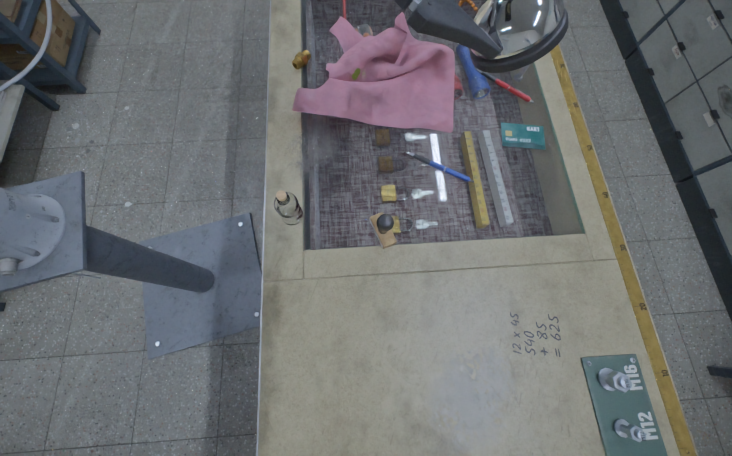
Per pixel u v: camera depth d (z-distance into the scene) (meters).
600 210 0.589
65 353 1.340
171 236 1.491
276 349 0.507
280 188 0.594
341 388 0.490
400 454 0.464
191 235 1.493
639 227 1.549
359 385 0.492
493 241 0.567
